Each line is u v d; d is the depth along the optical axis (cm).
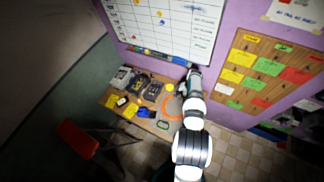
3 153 62.4
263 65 59.9
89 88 108.6
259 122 109.2
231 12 49.6
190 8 55.4
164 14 64.5
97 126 135.7
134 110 106.1
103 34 100.4
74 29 77.9
